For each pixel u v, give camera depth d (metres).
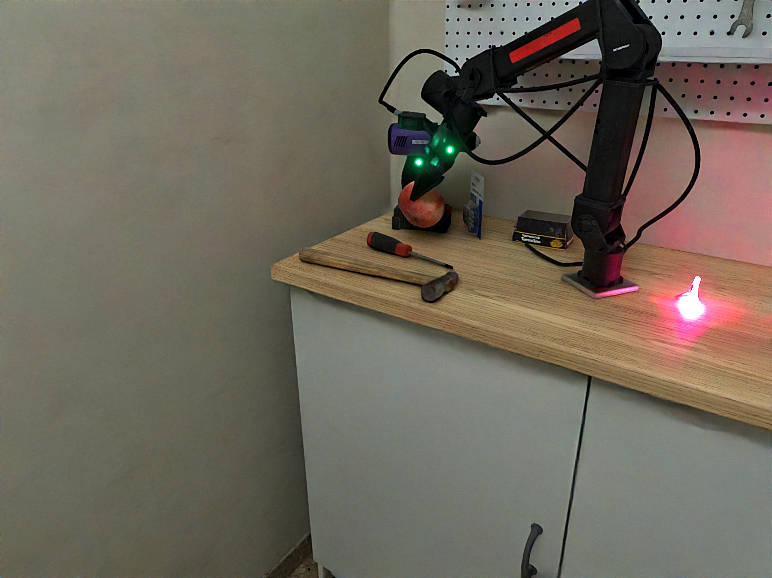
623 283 0.985
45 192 0.796
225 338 1.134
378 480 1.182
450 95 1.045
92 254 0.872
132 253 0.927
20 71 0.738
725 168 1.061
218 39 0.966
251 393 1.232
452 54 1.261
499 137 1.287
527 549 0.960
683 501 0.812
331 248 1.180
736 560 0.798
